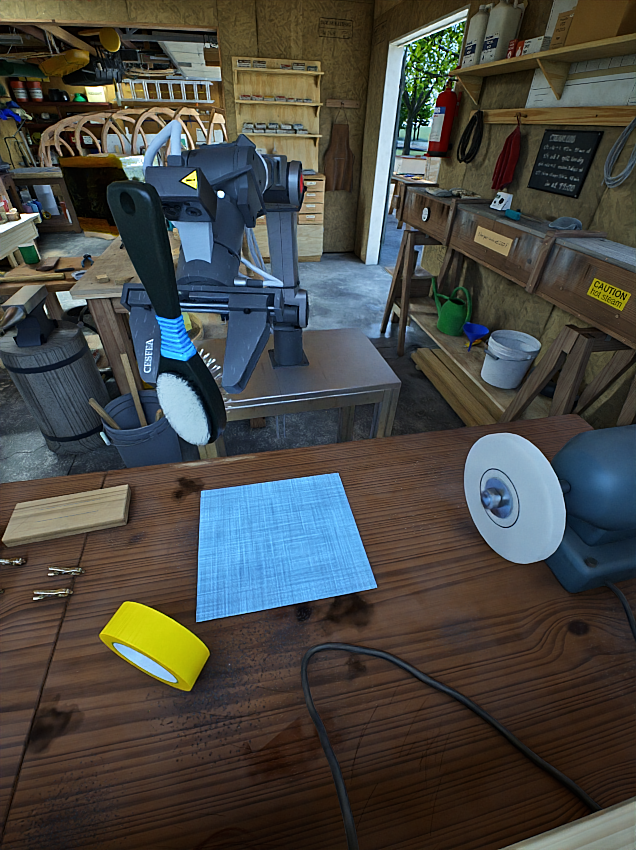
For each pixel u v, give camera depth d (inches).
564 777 13.53
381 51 140.27
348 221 191.31
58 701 15.22
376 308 140.80
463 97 96.72
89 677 15.97
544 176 74.47
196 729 14.70
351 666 16.67
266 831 12.49
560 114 68.62
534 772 13.85
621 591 19.67
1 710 14.86
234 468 26.14
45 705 15.08
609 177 58.42
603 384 63.48
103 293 57.95
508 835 12.49
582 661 16.96
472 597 19.31
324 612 18.54
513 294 88.04
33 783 13.17
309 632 17.78
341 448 28.05
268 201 22.97
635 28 50.12
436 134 101.26
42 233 224.24
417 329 127.20
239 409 30.91
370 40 147.58
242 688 15.88
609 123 59.86
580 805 13.09
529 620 18.43
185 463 26.36
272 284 13.62
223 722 14.92
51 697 15.31
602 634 17.91
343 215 188.97
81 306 88.41
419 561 20.89
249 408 31.09
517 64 70.48
